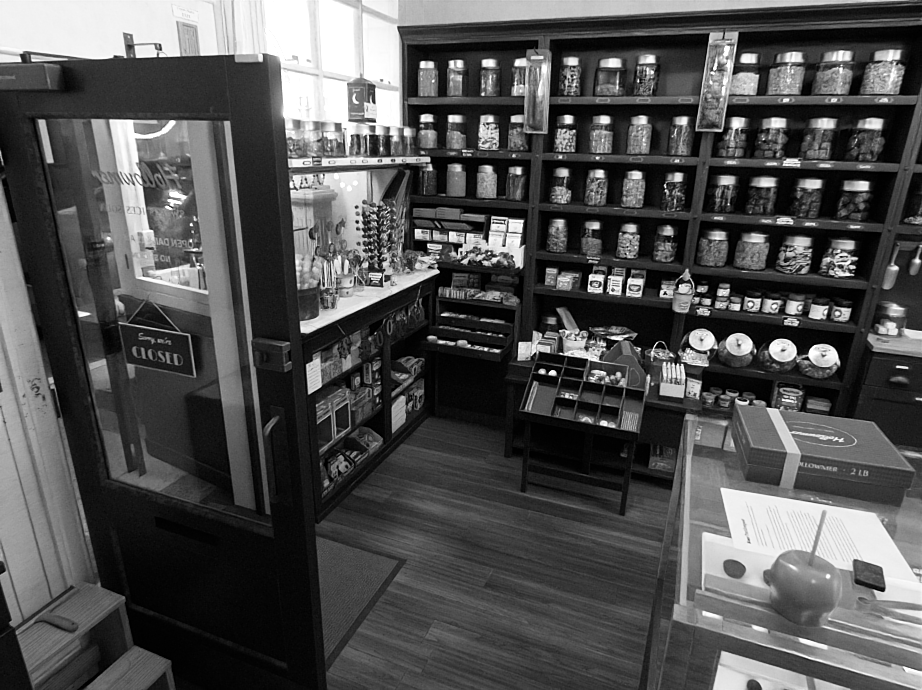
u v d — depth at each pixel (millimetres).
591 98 3213
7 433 1711
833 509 952
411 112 3671
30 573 1834
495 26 3231
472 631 2319
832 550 853
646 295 3526
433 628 2328
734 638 714
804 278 3096
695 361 3227
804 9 2704
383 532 2894
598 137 3277
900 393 2997
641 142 3205
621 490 3039
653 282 3665
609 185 3610
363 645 2241
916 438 3040
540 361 3324
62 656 1962
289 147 2459
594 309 3884
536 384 3189
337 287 3067
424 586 2548
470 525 2966
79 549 1966
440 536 2876
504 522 2997
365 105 2943
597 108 3501
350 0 2974
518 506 3133
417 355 4119
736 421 1143
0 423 1680
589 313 3905
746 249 3179
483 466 3515
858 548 859
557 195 3457
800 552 737
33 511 1814
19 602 1815
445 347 3642
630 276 3571
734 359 3323
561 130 3369
